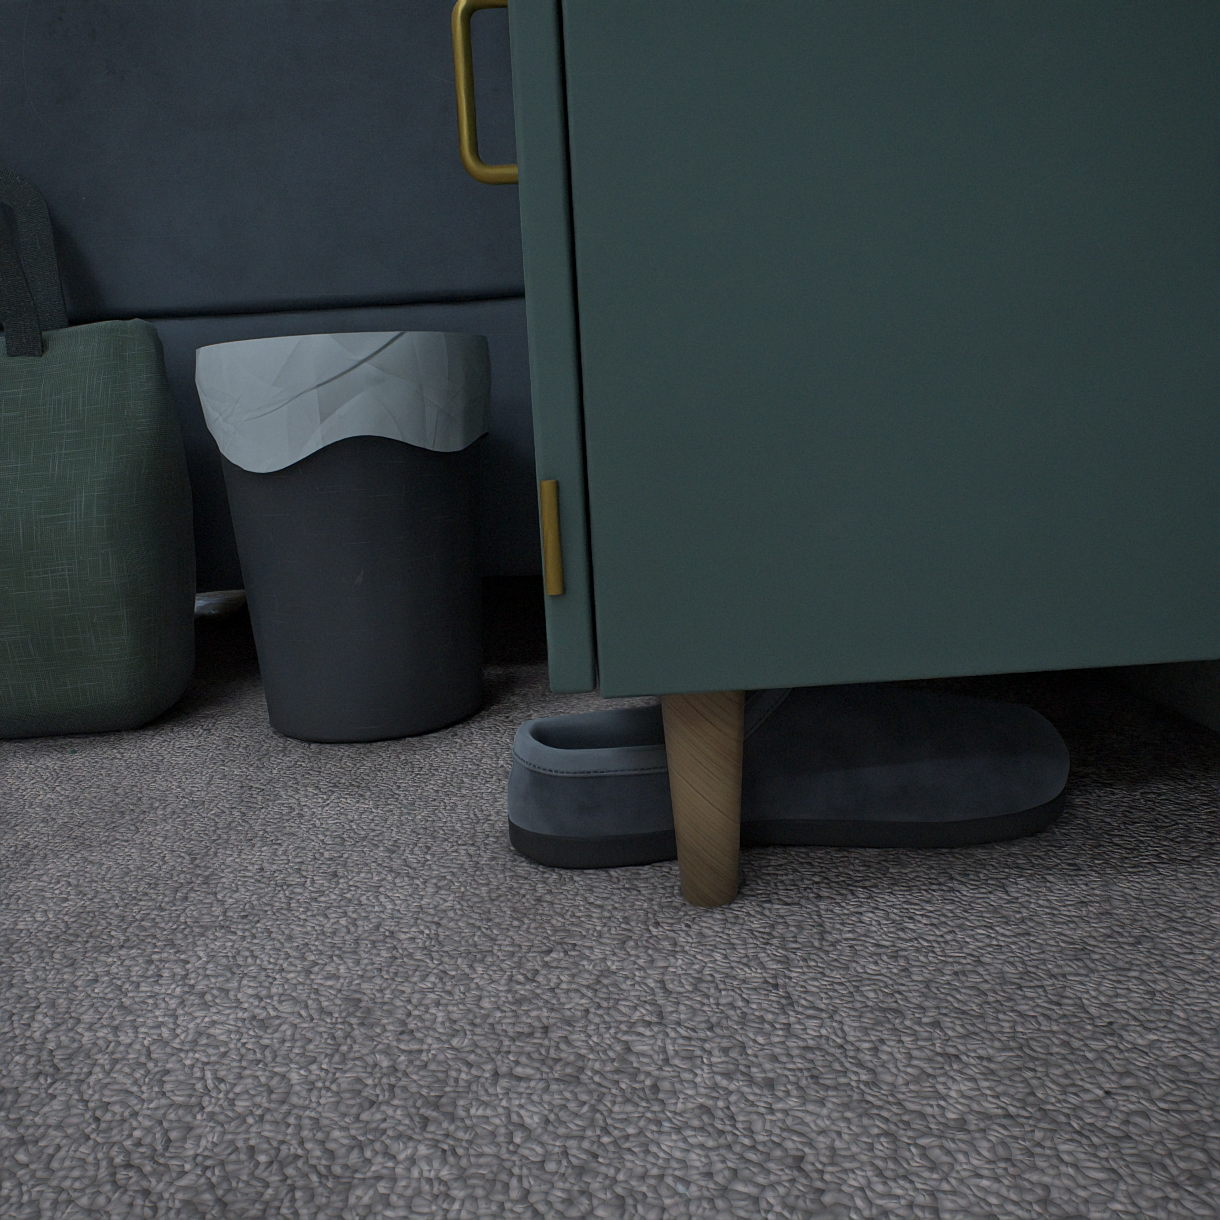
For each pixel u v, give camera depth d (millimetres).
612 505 384
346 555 675
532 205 366
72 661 727
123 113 804
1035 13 360
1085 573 396
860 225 370
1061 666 402
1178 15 362
